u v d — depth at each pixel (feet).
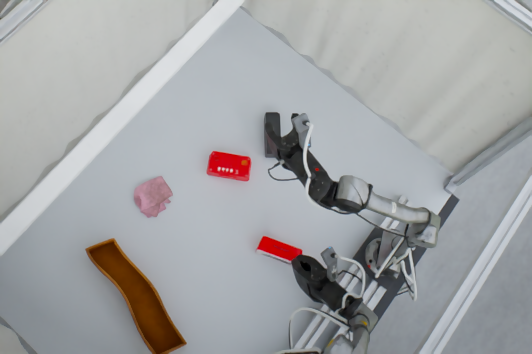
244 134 7.728
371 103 7.883
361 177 7.635
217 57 8.094
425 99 7.097
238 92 7.932
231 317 6.916
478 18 5.637
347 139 7.806
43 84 6.055
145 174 7.445
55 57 5.855
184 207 7.333
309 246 7.273
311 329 6.810
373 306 7.076
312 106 7.937
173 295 6.956
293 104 7.928
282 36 11.300
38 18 5.209
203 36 4.731
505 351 9.554
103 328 6.774
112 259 7.004
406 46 6.592
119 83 7.530
